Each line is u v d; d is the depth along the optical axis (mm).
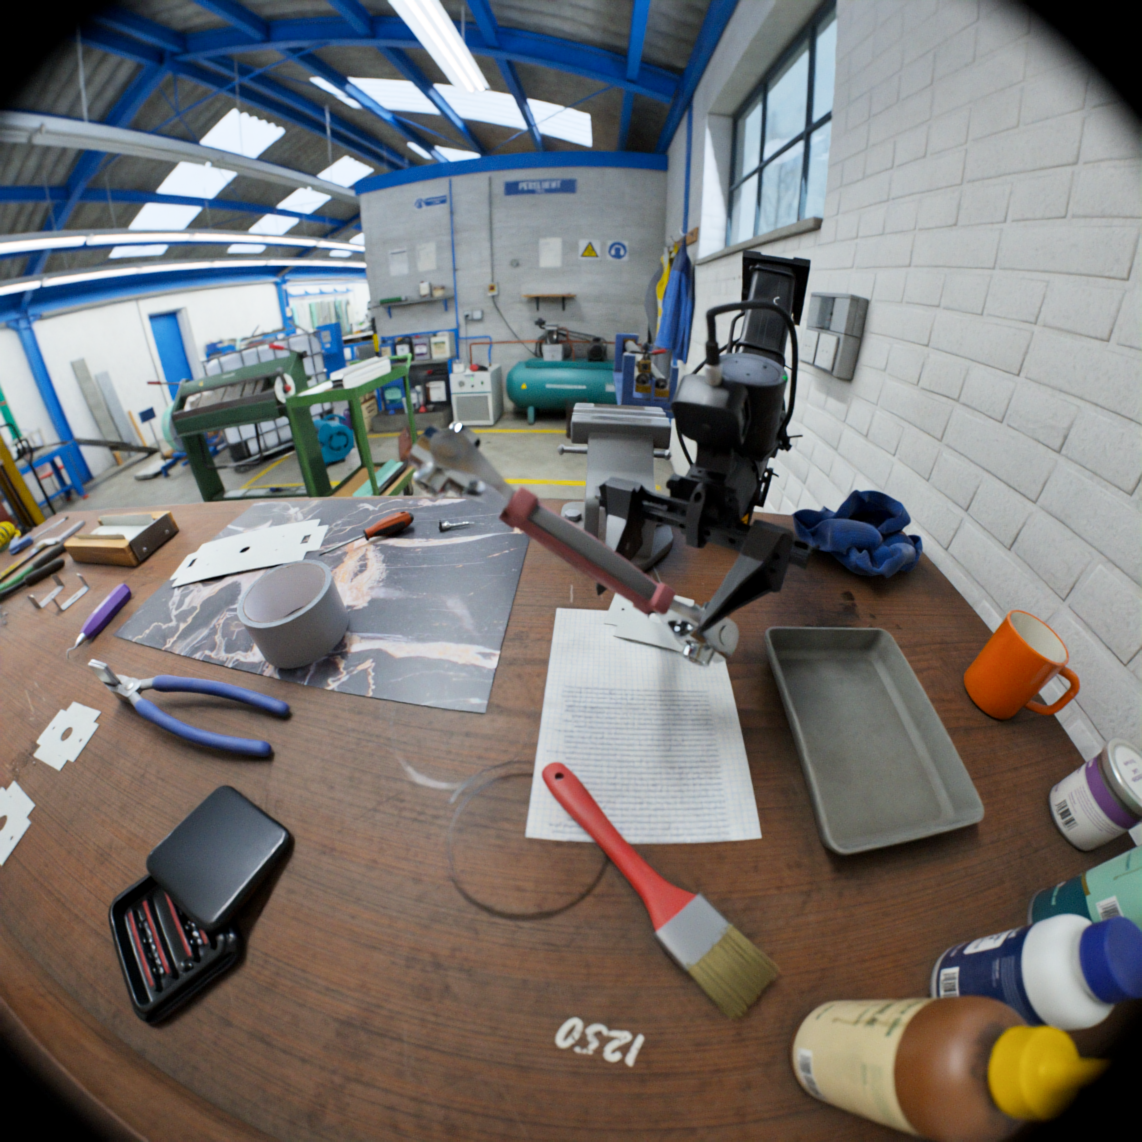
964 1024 55
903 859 199
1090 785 156
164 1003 104
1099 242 157
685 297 2214
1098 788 147
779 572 258
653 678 356
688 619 257
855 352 711
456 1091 112
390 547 522
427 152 4063
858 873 200
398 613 420
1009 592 374
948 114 271
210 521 608
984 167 261
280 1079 97
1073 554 273
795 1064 107
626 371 1287
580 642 392
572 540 237
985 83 184
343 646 379
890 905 176
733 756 289
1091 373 220
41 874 132
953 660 348
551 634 402
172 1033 96
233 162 1865
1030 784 214
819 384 908
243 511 633
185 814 216
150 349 4580
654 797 266
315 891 196
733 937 171
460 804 261
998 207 270
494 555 507
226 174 3085
